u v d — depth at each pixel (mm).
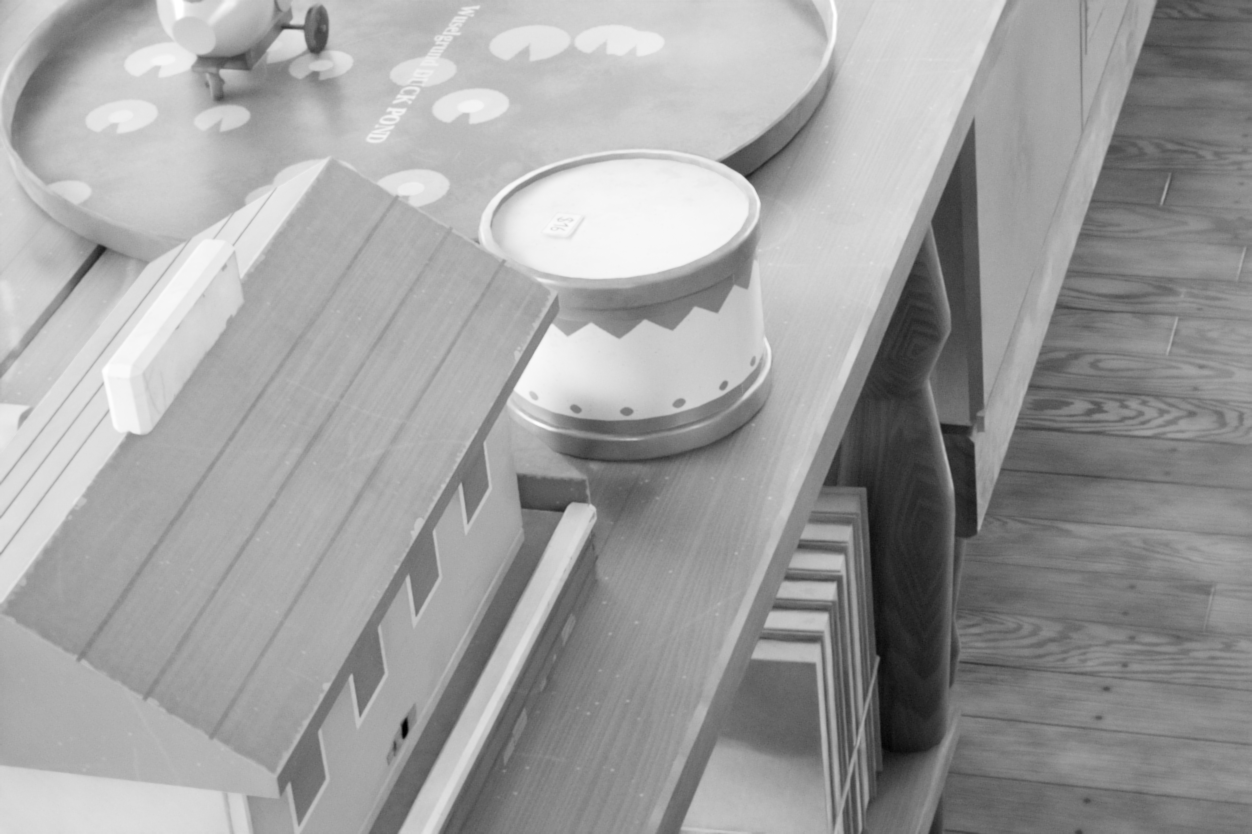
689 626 1304
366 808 1151
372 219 1232
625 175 1448
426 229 1243
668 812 1218
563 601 1291
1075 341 2904
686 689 1269
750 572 1332
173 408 1109
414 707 1190
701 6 1780
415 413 1165
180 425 1105
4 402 1498
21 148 1707
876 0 1777
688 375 1394
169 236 1576
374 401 1159
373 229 1227
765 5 1773
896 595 2038
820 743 1871
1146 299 2954
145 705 1012
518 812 1215
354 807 1139
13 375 1518
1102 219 3085
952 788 2394
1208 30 3401
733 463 1402
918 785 2086
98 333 1252
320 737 1102
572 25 1774
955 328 2257
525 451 1331
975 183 2200
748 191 1419
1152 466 2726
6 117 1722
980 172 2211
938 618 2060
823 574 1913
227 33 1703
